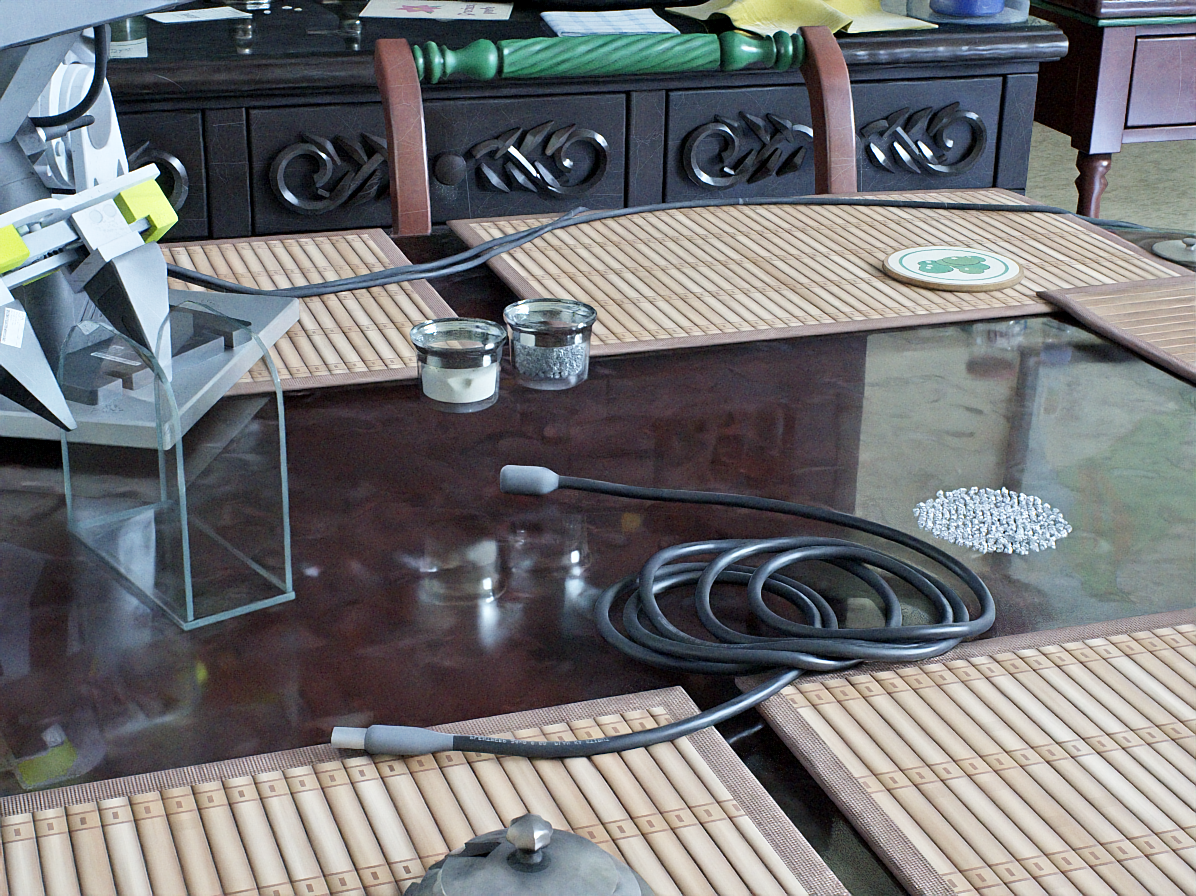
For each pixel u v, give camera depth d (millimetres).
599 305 1204
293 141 1914
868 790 687
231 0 2115
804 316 1191
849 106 1679
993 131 2140
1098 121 2241
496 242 1316
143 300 881
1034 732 727
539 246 1324
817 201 1436
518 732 720
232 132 1892
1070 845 658
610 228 1370
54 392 847
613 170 2025
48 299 1004
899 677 765
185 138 1882
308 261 1280
